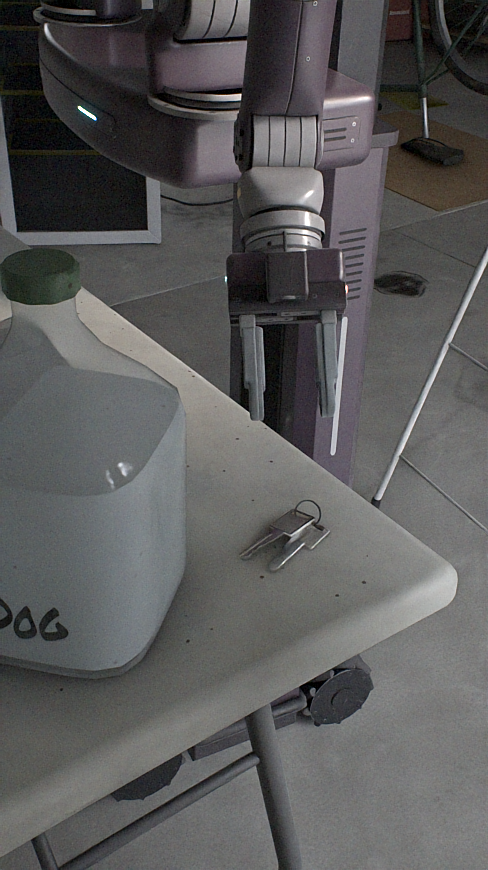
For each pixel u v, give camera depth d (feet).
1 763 1.994
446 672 5.489
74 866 2.706
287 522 2.604
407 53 17.805
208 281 9.711
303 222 2.616
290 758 4.987
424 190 11.959
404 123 14.248
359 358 4.258
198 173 3.142
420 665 5.525
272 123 2.648
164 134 3.100
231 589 2.421
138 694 2.142
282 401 4.428
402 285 9.722
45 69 3.742
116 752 2.033
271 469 2.850
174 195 11.688
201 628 2.308
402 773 4.936
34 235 10.161
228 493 2.748
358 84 3.299
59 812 1.987
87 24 3.908
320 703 4.995
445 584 2.498
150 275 9.794
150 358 3.385
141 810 4.729
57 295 1.896
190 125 3.058
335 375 2.609
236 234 4.489
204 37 2.978
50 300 1.893
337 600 2.398
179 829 4.652
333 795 4.820
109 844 2.758
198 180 3.158
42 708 2.107
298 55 2.501
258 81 2.568
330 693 4.991
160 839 4.609
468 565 6.239
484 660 5.574
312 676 2.323
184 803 2.871
